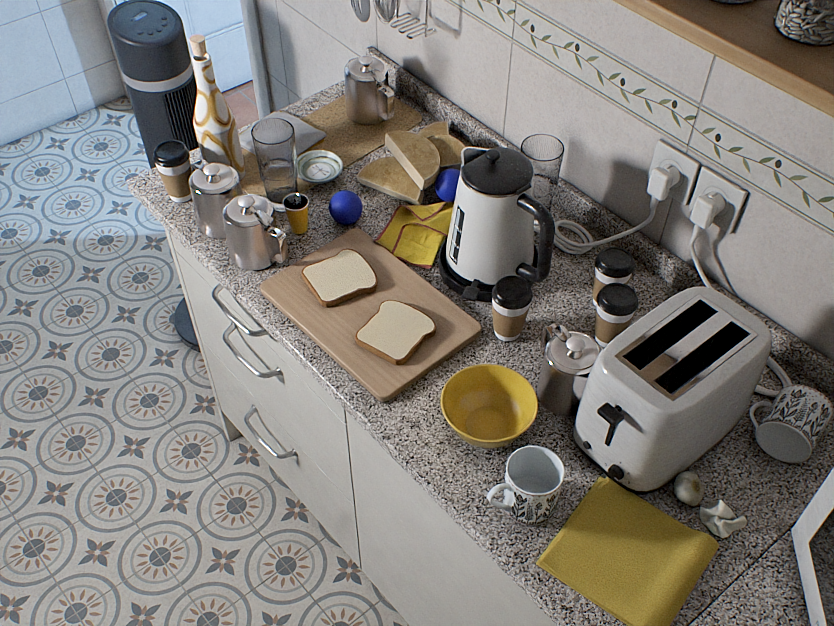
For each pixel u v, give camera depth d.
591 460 1.343
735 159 1.364
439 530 1.510
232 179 1.595
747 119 1.312
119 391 2.568
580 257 1.631
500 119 1.751
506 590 1.411
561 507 1.306
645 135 1.480
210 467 2.409
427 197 1.732
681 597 1.210
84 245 2.940
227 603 2.169
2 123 3.206
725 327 1.278
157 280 2.844
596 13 1.430
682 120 1.405
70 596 2.180
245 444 2.456
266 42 2.342
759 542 1.273
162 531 2.289
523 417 1.372
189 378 2.599
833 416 1.411
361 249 1.618
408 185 1.701
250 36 2.373
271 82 2.438
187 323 2.686
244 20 2.354
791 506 1.310
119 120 3.357
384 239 1.655
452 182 1.675
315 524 2.303
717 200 1.402
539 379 1.403
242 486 2.373
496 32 1.635
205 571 2.221
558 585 1.229
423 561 1.665
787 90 0.986
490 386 1.407
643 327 1.270
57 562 2.236
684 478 1.291
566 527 1.276
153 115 2.077
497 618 1.510
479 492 1.320
